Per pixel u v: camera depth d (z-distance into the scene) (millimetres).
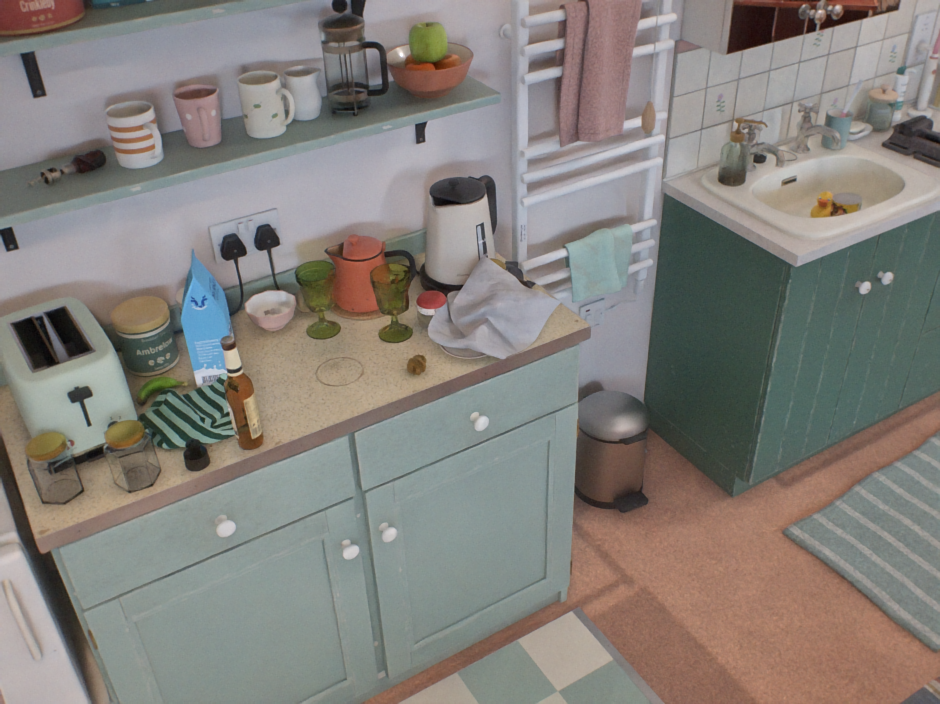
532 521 2267
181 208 1927
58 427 1628
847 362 2697
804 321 2469
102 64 1713
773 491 2861
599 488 2778
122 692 1825
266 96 1748
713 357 2694
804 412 2704
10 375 1619
